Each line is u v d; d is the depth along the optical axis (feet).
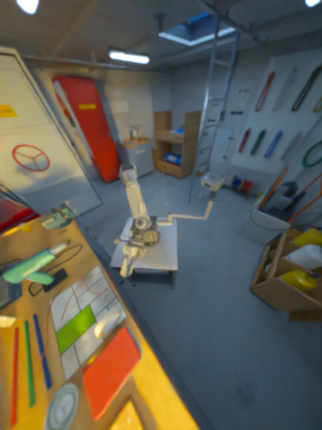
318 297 2.866
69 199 6.493
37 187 5.379
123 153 9.112
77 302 1.801
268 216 4.678
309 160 5.253
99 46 4.397
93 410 1.028
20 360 1.417
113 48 4.507
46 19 2.896
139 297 4.273
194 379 2.976
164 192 9.095
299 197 4.180
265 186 7.746
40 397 1.231
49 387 1.248
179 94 8.348
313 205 4.849
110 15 2.884
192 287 4.432
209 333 3.547
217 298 4.158
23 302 1.840
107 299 1.813
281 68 4.969
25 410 1.181
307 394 2.765
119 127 9.444
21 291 1.941
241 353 3.246
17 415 1.164
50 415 1.132
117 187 9.924
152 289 4.438
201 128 4.675
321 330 3.497
